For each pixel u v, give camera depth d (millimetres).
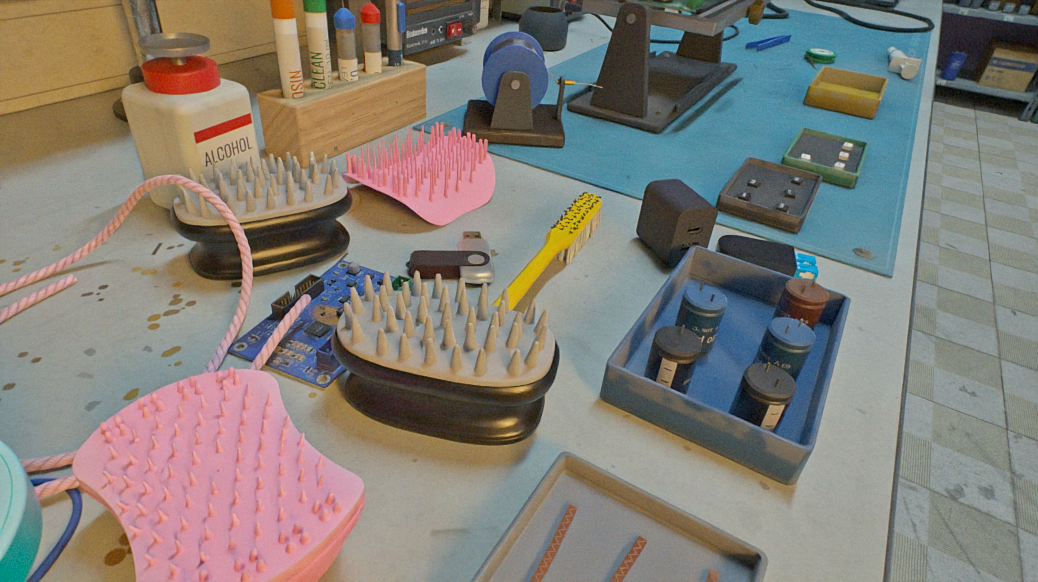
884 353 343
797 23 1102
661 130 604
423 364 247
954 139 3099
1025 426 1448
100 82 581
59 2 531
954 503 1251
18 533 161
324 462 212
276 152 490
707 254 376
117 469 202
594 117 621
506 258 397
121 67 592
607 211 460
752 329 348
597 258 404
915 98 758
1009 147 3056
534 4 926
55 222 394
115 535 224
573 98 666
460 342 255
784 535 244
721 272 377
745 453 265
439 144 462
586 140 568
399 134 555
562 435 278
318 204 353
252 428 219
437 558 225
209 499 194
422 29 695
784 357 295
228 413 223
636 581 220
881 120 678
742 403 272
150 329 317
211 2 646
